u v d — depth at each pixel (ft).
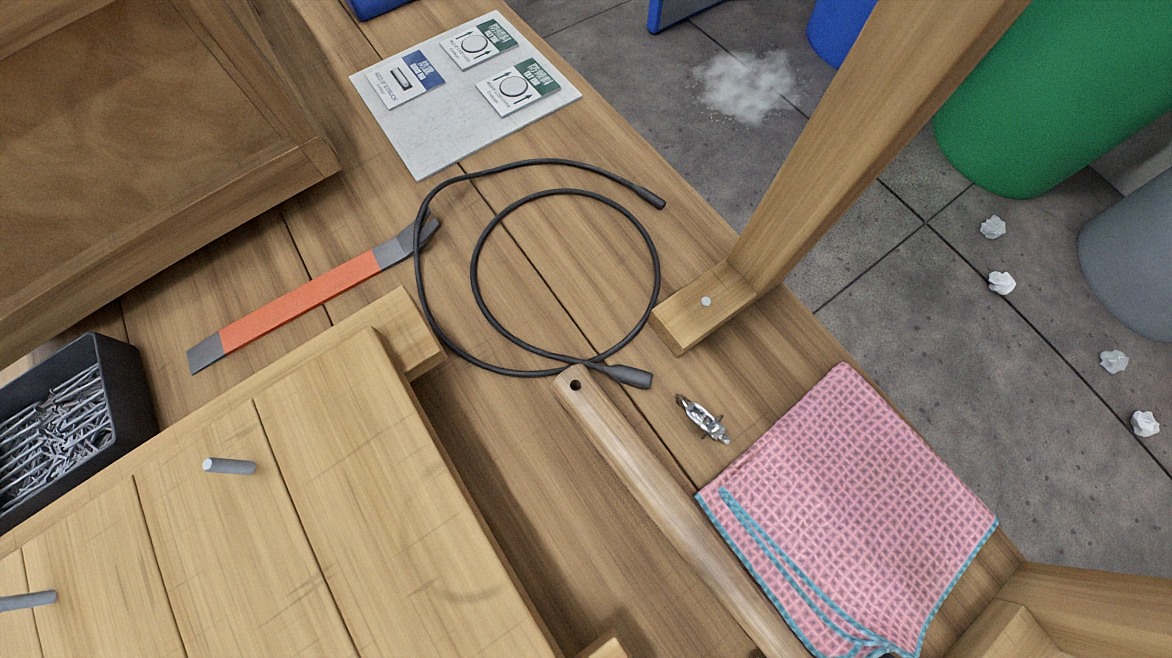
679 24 4.625
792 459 0.950
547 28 4.614
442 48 1.497
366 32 1.568
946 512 0.899
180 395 1.051
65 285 0.935
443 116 1.374
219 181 1.019
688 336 1.010
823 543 0.885
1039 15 2.802
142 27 0.725
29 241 0.859
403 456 0.738
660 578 0.895
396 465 0.733
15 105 0.681
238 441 0.748
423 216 1.174
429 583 0.665
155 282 1.176
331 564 0.674
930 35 0.455
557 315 1.123
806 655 0.759
